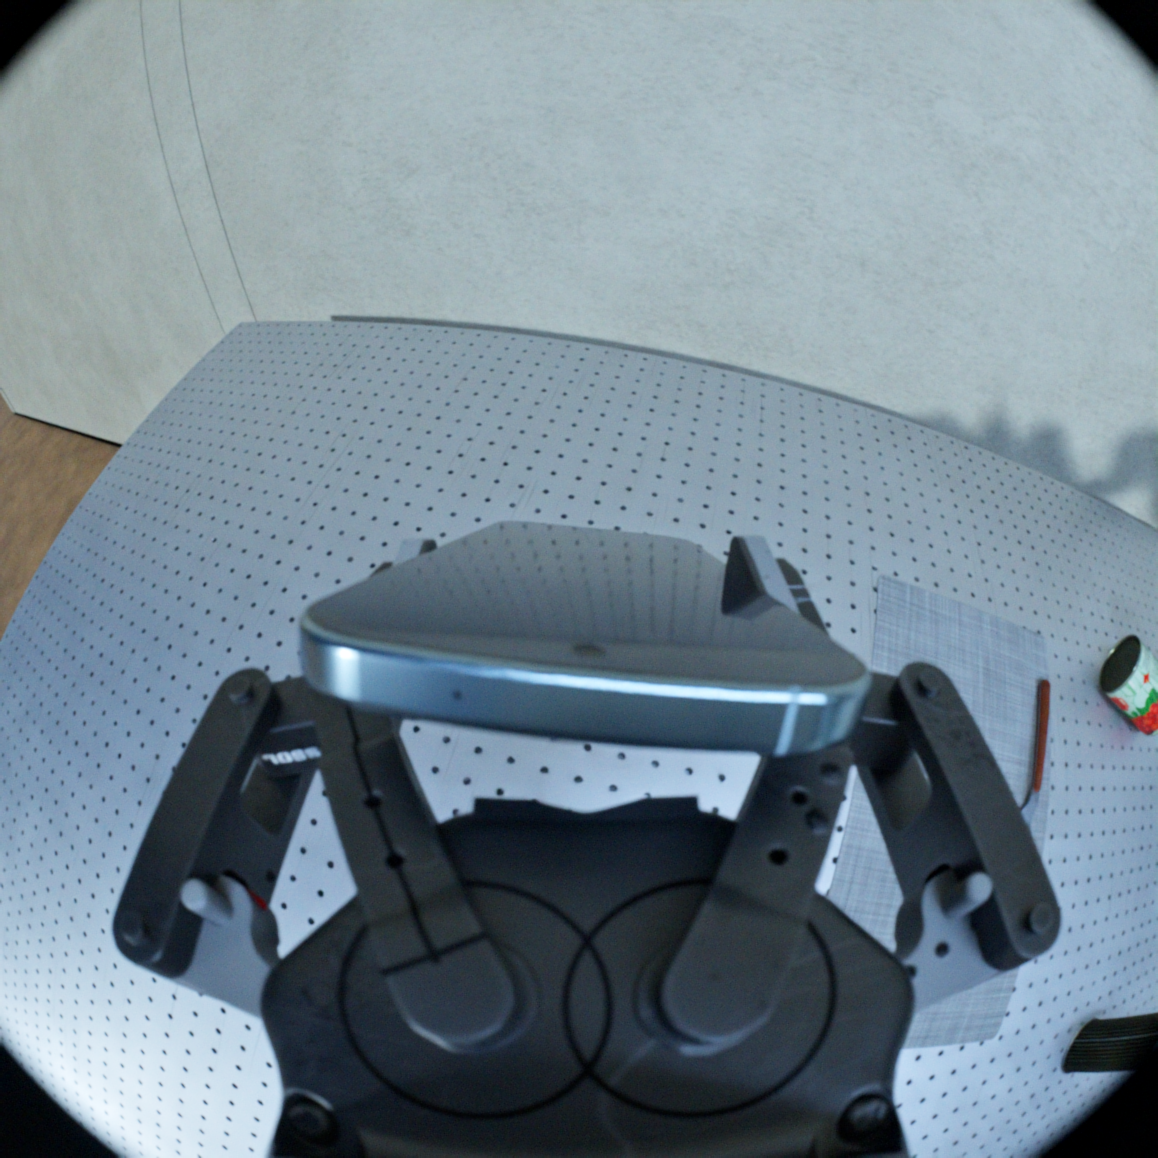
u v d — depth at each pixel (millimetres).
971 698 379
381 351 654
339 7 364
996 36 197
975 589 446
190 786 61
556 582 90
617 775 358
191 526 483
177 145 561
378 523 484
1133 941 183
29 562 1364
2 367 1587
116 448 1730
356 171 614
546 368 622
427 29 406
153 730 351
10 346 1355
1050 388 532
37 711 337
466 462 529
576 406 580
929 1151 122
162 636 405
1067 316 437
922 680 76
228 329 973
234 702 76
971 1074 170
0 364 1566
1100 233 316
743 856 53
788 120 425
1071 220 334
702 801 346
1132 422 476
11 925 177
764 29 334
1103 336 419
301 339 689
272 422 576
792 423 575
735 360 734
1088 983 180
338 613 58
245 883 62
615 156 533
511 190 607
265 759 81
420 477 518
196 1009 213
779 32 331
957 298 513
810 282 592
